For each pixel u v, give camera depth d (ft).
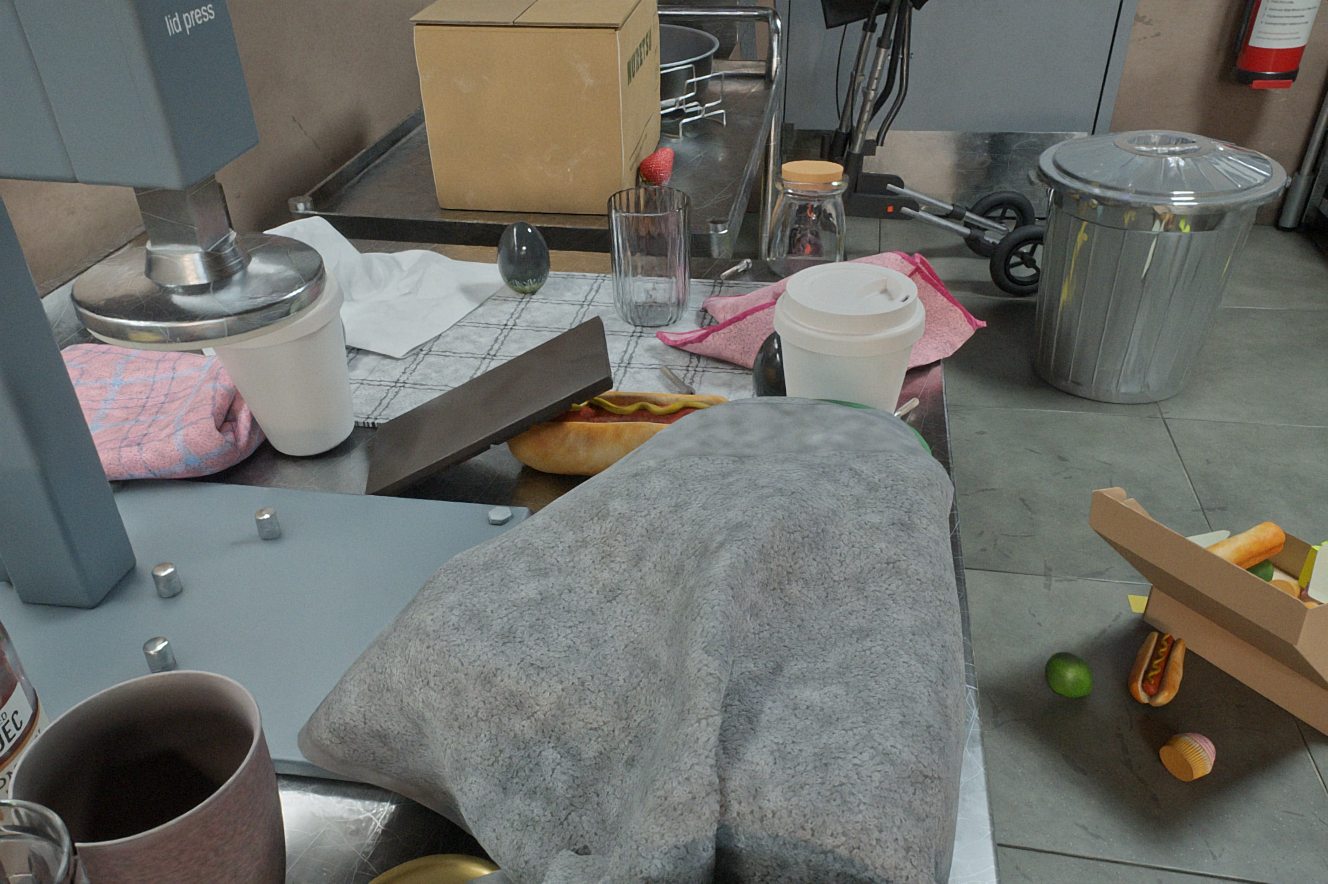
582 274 3.268
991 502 7.140
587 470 2.307
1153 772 5.280
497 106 3.832
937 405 2.597
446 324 2.979
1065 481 7.329
